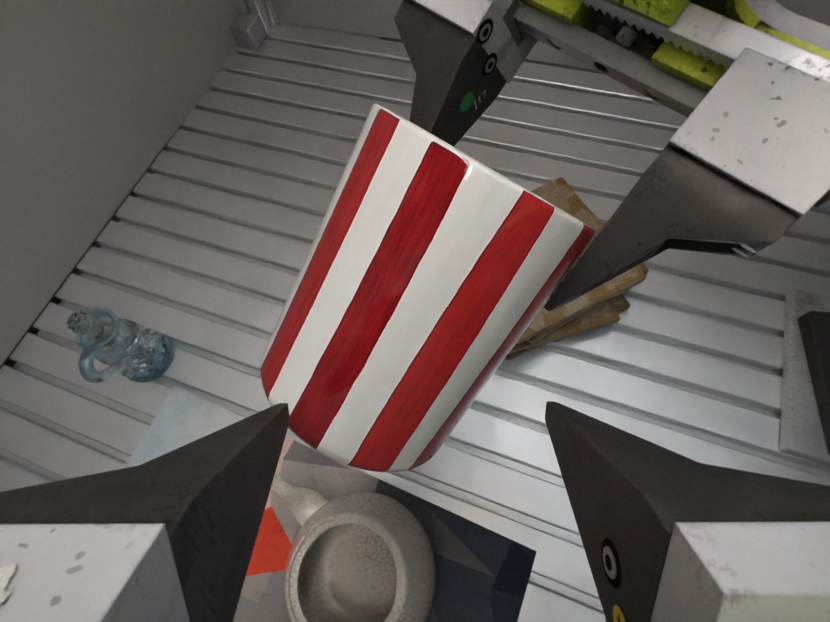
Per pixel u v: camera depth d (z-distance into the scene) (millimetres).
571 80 656
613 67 146
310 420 140
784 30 121
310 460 463
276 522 441
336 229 131
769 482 77
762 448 431
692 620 60
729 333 479
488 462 447
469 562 412
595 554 93
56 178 542
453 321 123
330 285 131
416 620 348
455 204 111
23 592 55
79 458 486
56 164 537
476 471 444
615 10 134
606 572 86
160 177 649
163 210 622
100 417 503
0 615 53
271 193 618
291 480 456
